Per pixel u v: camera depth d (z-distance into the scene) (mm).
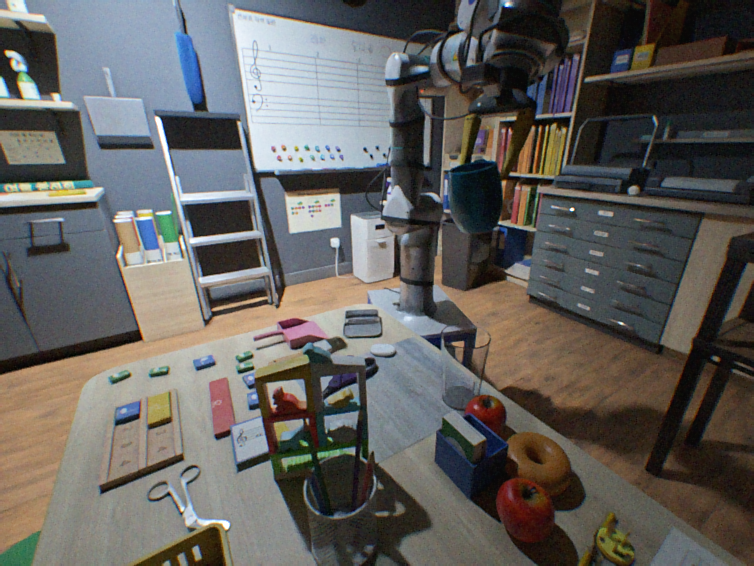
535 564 402
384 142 2741
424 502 472
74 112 1767
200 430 591
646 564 401
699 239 1531
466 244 2453
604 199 1789
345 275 2919
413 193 1070
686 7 1773
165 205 2104
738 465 1180
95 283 1722
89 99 1742
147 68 1863
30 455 1220
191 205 2178
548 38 498
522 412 631
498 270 2866
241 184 2295
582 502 471
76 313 1719
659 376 1636
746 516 1017
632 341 1897
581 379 1615
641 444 1263
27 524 997
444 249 2591
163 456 527
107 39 1747
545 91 2228
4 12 1426
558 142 2227
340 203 2723
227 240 2100
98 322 1780
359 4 2334
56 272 1628
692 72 1649
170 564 377
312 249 2719
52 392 1533
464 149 610
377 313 986
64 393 1526
